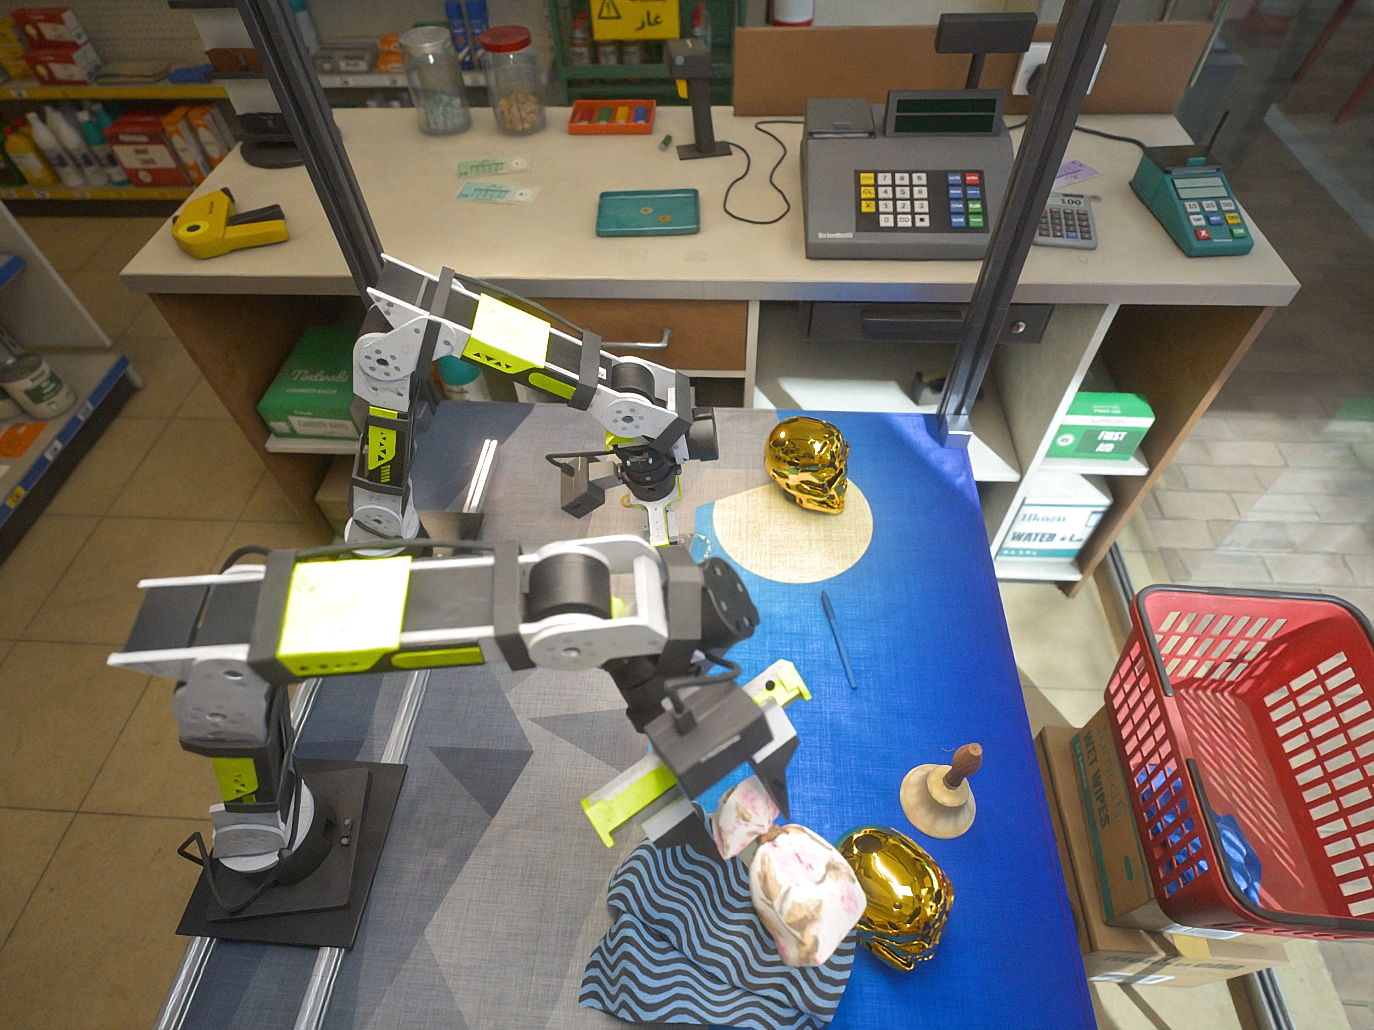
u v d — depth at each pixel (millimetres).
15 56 2848
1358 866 1478
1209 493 2071
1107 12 750
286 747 667
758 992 685
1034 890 789
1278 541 1964
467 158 1496
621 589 1041
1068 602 1871
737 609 520
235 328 1543
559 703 939
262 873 737
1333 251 2753
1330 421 2224
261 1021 740
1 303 2277
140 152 2957
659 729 476
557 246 1287
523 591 535
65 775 1683
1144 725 1174
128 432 2373
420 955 771
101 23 2865
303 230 1348
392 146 1539
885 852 689
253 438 1615
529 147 1516
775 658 967
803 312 1283
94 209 3174
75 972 1440
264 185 1456
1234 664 1150
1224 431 2213
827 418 1236
